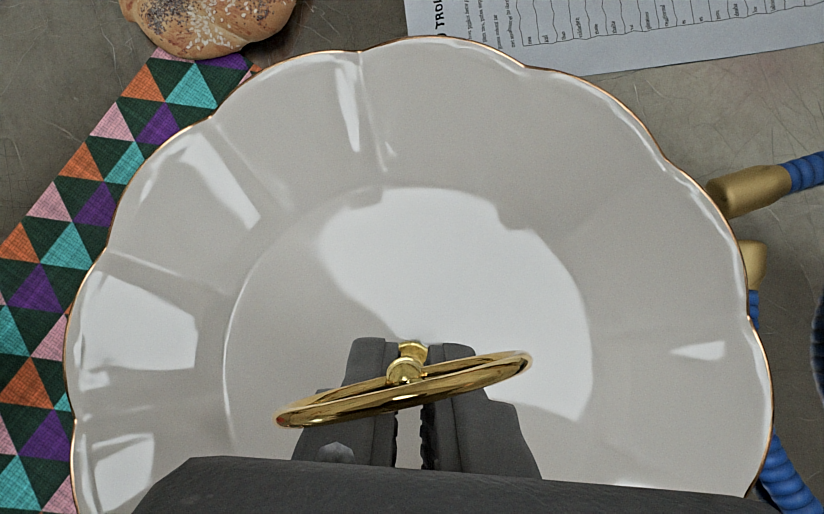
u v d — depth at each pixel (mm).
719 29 301
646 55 300
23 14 312
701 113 296
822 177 275
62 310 290
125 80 306
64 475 281
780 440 276
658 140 295
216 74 304
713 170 293
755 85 298
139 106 303
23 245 295
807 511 258
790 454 275
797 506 259
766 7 302
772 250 287
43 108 306
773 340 282
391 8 308
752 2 302
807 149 293
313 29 307
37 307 291
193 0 282
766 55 299
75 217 296
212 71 304
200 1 281
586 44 302
